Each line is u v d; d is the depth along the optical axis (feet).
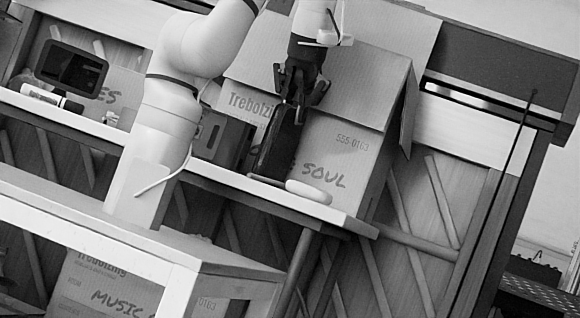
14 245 9.172
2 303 8.035
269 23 7.386
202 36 5.406
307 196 6.664
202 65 5.428
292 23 7.374
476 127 8.411
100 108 7.863
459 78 8.407
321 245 8.610
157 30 8.963
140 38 8.981
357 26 8.438
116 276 7.175
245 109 7.369
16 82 8.288
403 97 7.436
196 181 6.748
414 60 8.331
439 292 8.501
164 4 9.070
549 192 19.243
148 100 5.486
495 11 19.772
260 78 7.261
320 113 7.288
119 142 6.762
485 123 8.402
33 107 6.890
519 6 19.704
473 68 8.396
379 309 8.569
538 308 10.697
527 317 10.787
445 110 8.468
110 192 5.492
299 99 7.024
